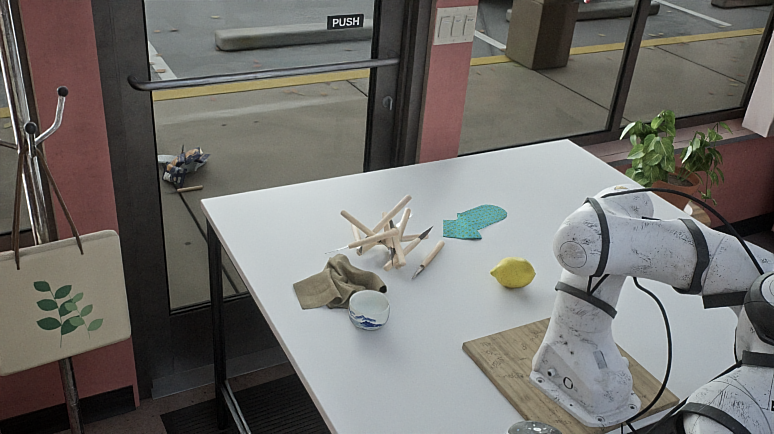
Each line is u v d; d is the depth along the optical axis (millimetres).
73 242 1629
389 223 1871
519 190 2196
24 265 1579
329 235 1904
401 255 1764
